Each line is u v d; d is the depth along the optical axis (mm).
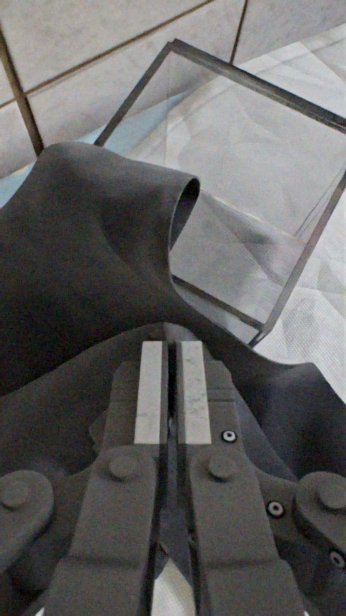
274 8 306
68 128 289
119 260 131
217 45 305
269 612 58
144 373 107
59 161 131
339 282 220
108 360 141
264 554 69
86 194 122
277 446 199
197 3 260
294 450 198
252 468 82
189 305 122
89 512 76
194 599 83
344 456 192
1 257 170
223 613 58
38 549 77
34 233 148
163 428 92
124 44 257
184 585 186
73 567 63
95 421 152
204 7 267
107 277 156
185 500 93
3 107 245
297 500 77
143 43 262
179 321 155
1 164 281
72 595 60
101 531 73
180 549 183
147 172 123
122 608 59
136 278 138
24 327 195
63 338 197
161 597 184
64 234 138
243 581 61
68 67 245
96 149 133
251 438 189
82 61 248
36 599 83
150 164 128
